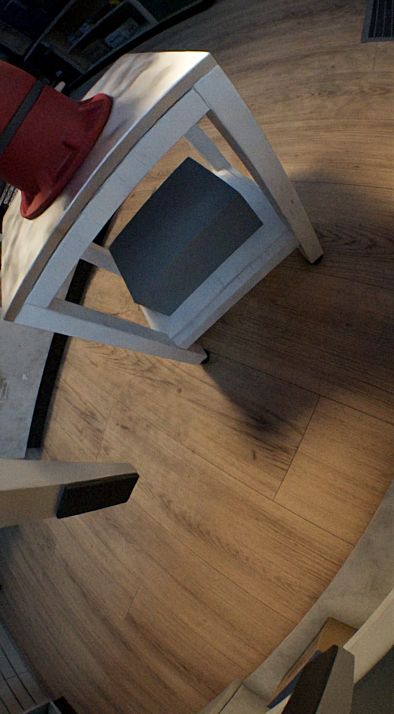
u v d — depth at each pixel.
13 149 0.234
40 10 1.061
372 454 0.460
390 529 0.341
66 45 1.568
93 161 0.247
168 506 0.704
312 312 0.565
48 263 0.300
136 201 0.982
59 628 0.970
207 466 0.657
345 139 0.547
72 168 0.263
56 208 0.277
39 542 1.097
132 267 0.524
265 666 0.389
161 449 0.743
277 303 0.613
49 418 1.114
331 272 0.550
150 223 0.516
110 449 0.860
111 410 0.879
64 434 1.029
